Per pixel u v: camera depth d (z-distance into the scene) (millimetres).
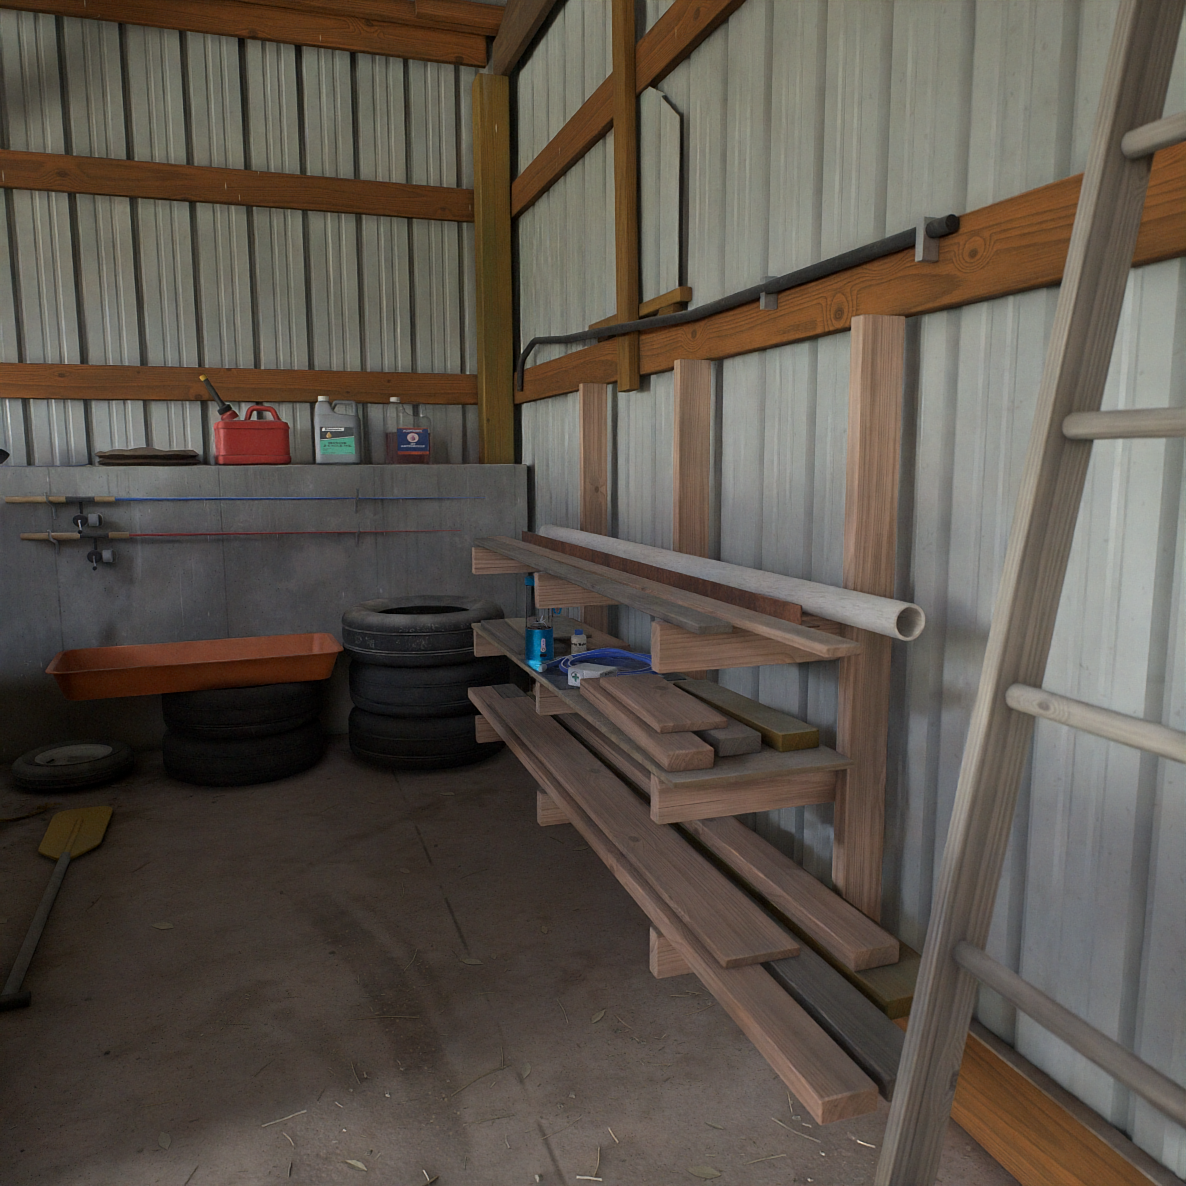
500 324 4367
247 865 2808
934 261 1643
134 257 4029
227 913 2509
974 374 1624
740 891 1867
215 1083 1822
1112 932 1406
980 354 1609
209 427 4215
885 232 1864
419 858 2854
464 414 4565
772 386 2268
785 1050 1363
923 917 1838
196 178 4023
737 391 2436
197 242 4108
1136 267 1318
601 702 2114
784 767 1742
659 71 2712
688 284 2682
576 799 2355
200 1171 1596
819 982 1540
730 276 2442
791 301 2097
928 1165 1141
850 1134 1679
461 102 4365
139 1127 1702
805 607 1783
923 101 1712
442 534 4190
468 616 3629
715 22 2408
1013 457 1548
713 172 2504
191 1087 1811
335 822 3141
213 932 2408
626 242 2906
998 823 1105
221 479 3876
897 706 1870
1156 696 1331
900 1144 1123
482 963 2254
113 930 2419
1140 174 1047
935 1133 1138
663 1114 1733
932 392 1728
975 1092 1650
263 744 3472
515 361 4539
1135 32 1020
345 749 3936
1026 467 1073
